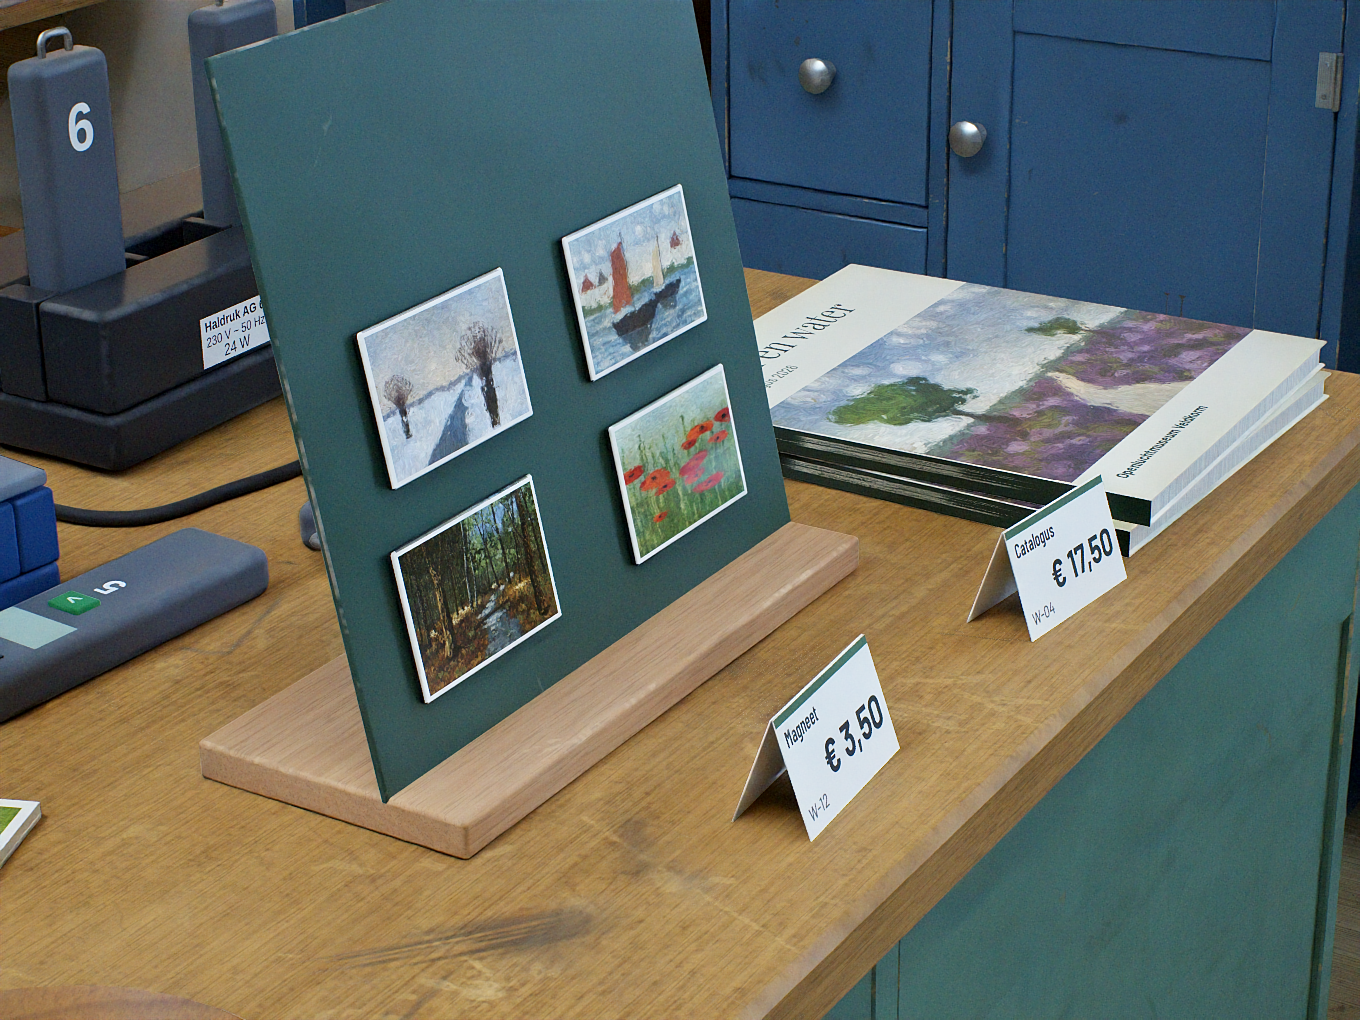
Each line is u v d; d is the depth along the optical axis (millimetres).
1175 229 2437
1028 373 1185
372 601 855
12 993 748
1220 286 2433
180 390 1167
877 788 892
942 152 2528
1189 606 1028
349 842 864
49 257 1145
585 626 950
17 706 943
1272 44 2326
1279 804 1212
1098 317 1253
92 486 1143
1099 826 1003
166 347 1152
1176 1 2357
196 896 835
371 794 865
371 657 855
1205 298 2445
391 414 858
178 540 1039
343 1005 778
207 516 1111
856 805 882
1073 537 1018
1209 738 1096
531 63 925
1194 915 1136
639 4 978
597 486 956
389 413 857
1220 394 1158
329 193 839
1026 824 939
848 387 1172
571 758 894
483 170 902
